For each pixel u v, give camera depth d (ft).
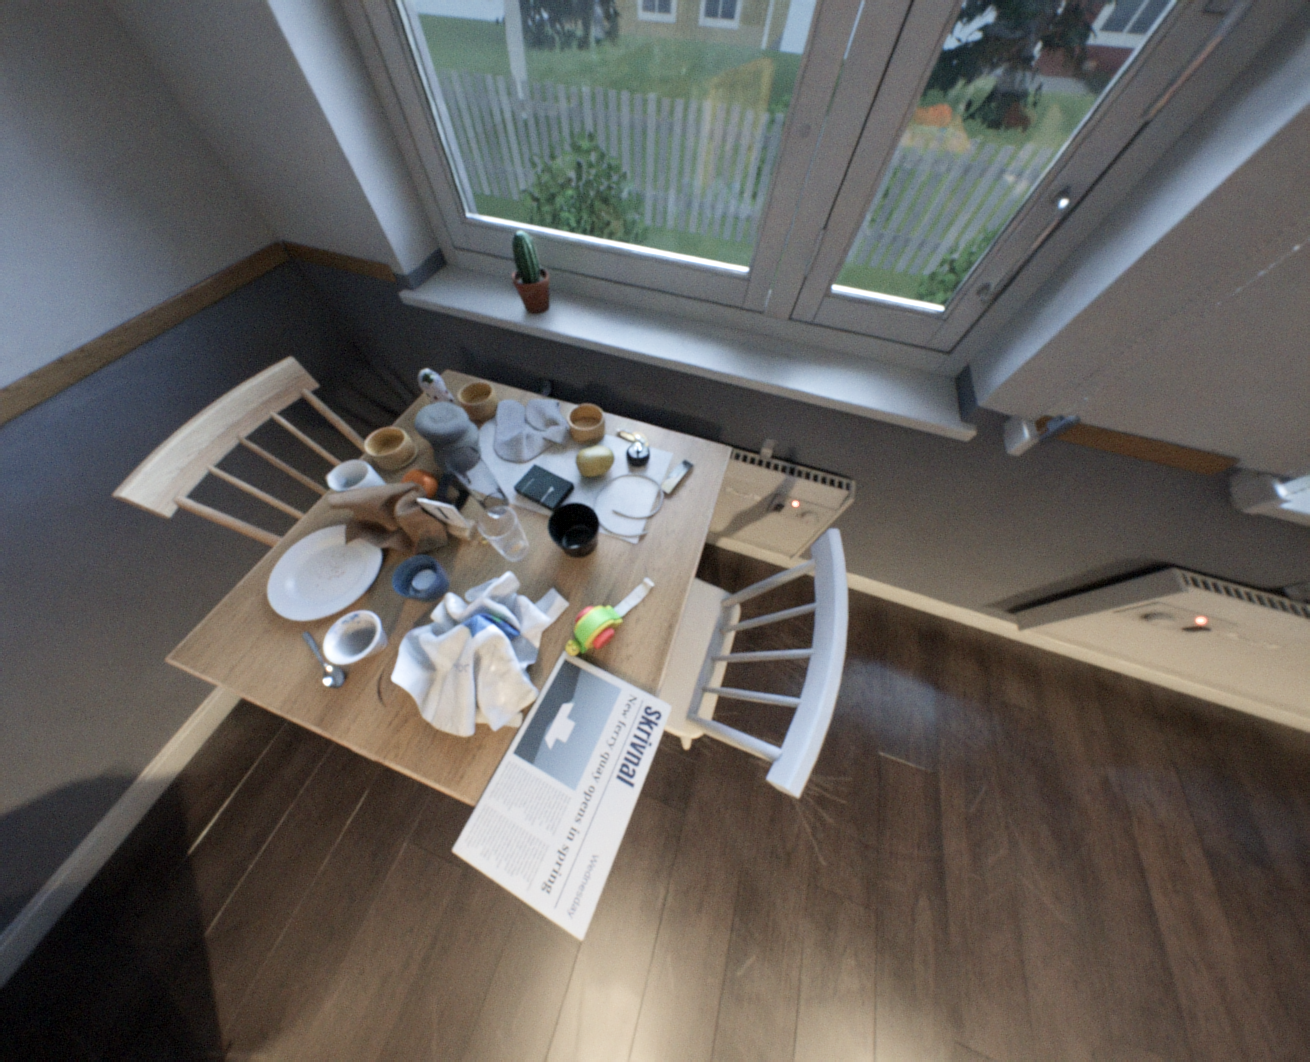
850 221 2.190
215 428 2.354
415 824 3.457
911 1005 2.958
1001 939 3.162
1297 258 1.467
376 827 3.437
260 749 3.725
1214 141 1.451
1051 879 3.368
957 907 3.257
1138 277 1.655
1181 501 2.432
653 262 2.755
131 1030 2.798
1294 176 1.321
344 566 2.157
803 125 1.931
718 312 2.890
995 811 3.614
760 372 2.680
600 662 1.943
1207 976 3.081
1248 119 1.359
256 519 3.614
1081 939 3.174
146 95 2.324
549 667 1.924
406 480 2.322
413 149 2.646
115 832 3.273
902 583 4.349
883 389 2.617
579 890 1.468
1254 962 3.129
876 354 2.757
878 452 2.912
